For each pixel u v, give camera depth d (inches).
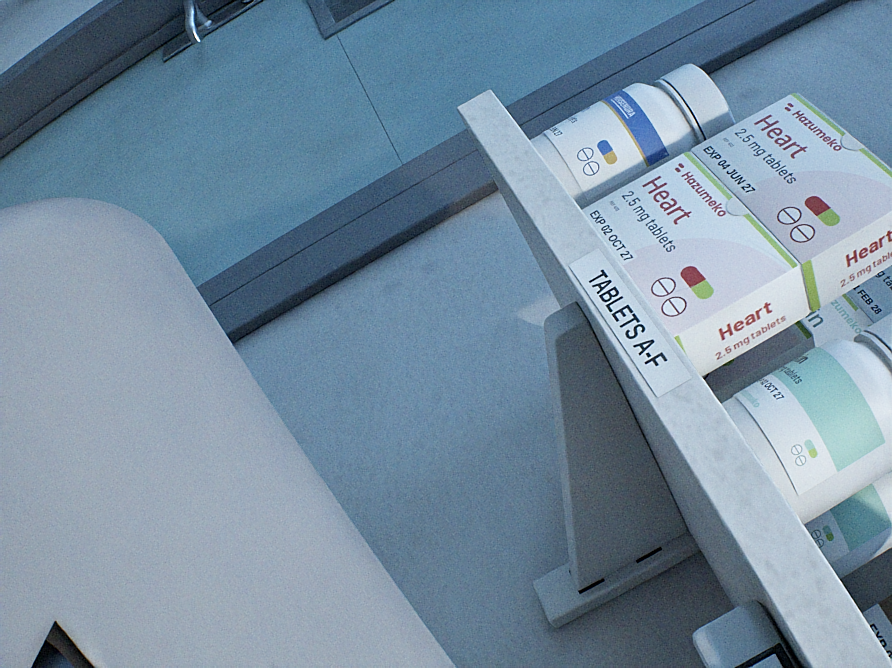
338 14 121.79
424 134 37.73
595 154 15.34
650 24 36.45
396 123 39.15
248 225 38.86
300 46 48.19
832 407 10.68
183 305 2.06
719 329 12.14
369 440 23.22
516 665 17.84
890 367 10.89
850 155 12.71
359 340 25.70
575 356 13.48
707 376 13.25
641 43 28.47
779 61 26.06
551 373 14.02
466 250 26.25
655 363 11.11
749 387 11.60
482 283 25.14
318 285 27.52
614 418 14.67
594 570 17.44
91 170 49.81
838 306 16.78
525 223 15.36
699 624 16.86
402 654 2.11
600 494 15.88
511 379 22.60
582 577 17.47
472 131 15.72
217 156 44.05
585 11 39.00
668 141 15.29
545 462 20.68
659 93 15.60
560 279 14.45
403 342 24.94
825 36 25.98
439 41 42.29
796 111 13.77
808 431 10.67
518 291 24.40
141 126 50.53
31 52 57.54
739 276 12.16
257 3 55.03
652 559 17.58
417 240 27.42
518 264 25.04
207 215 40.86
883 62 24.29
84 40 55.88
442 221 27.51
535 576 18.96
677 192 13.70
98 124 53.80
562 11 39.73
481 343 23.76
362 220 28.35
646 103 15.40
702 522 12.49
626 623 17.49
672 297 12.42
